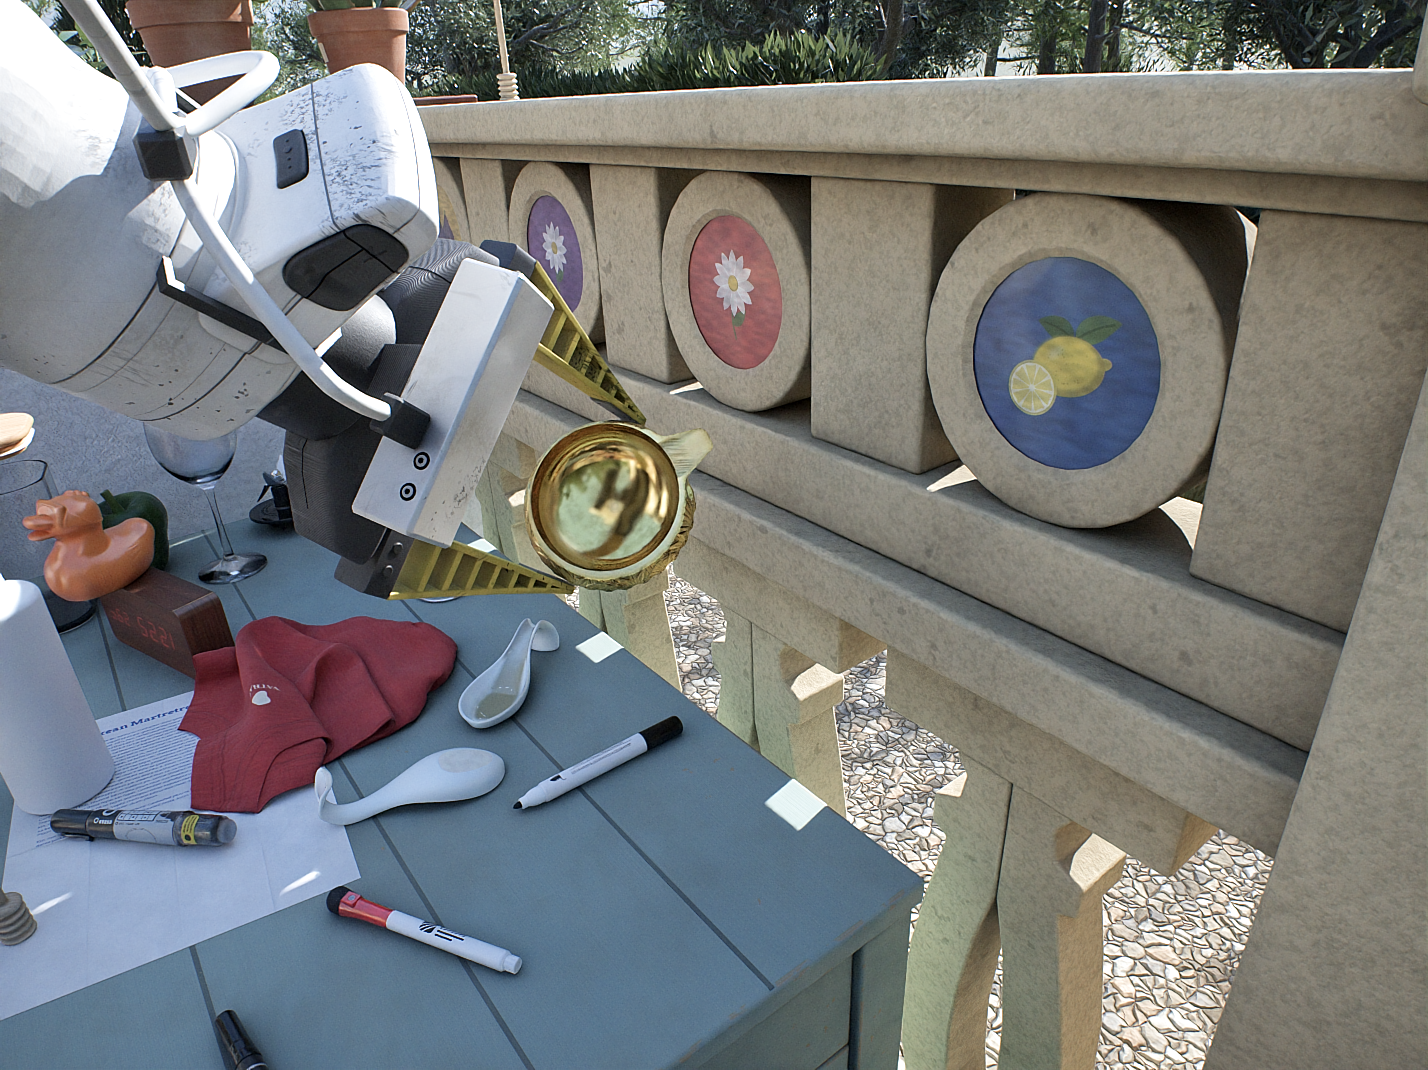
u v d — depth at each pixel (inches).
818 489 23.44
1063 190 15.65
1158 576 16.57
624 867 22.57
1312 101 11.22
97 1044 18.51
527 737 27.34
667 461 17.73
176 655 30.83
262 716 26.54
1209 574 16.13
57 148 8.17
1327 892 13.38
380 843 23.60
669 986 19.46
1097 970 24.24
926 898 26.60
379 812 24.43
